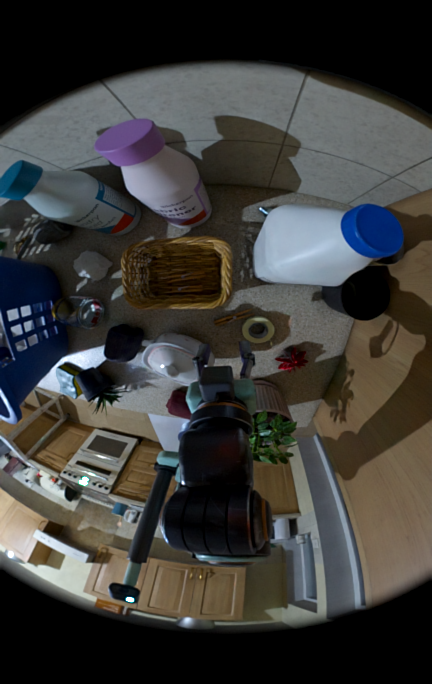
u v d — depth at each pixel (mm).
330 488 1101
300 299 328
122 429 1887
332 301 272
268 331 339
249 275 316
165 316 358
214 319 355
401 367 203
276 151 126
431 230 122
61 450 1402
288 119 59
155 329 370
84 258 270
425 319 165
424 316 167
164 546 908
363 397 276
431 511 59
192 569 563
